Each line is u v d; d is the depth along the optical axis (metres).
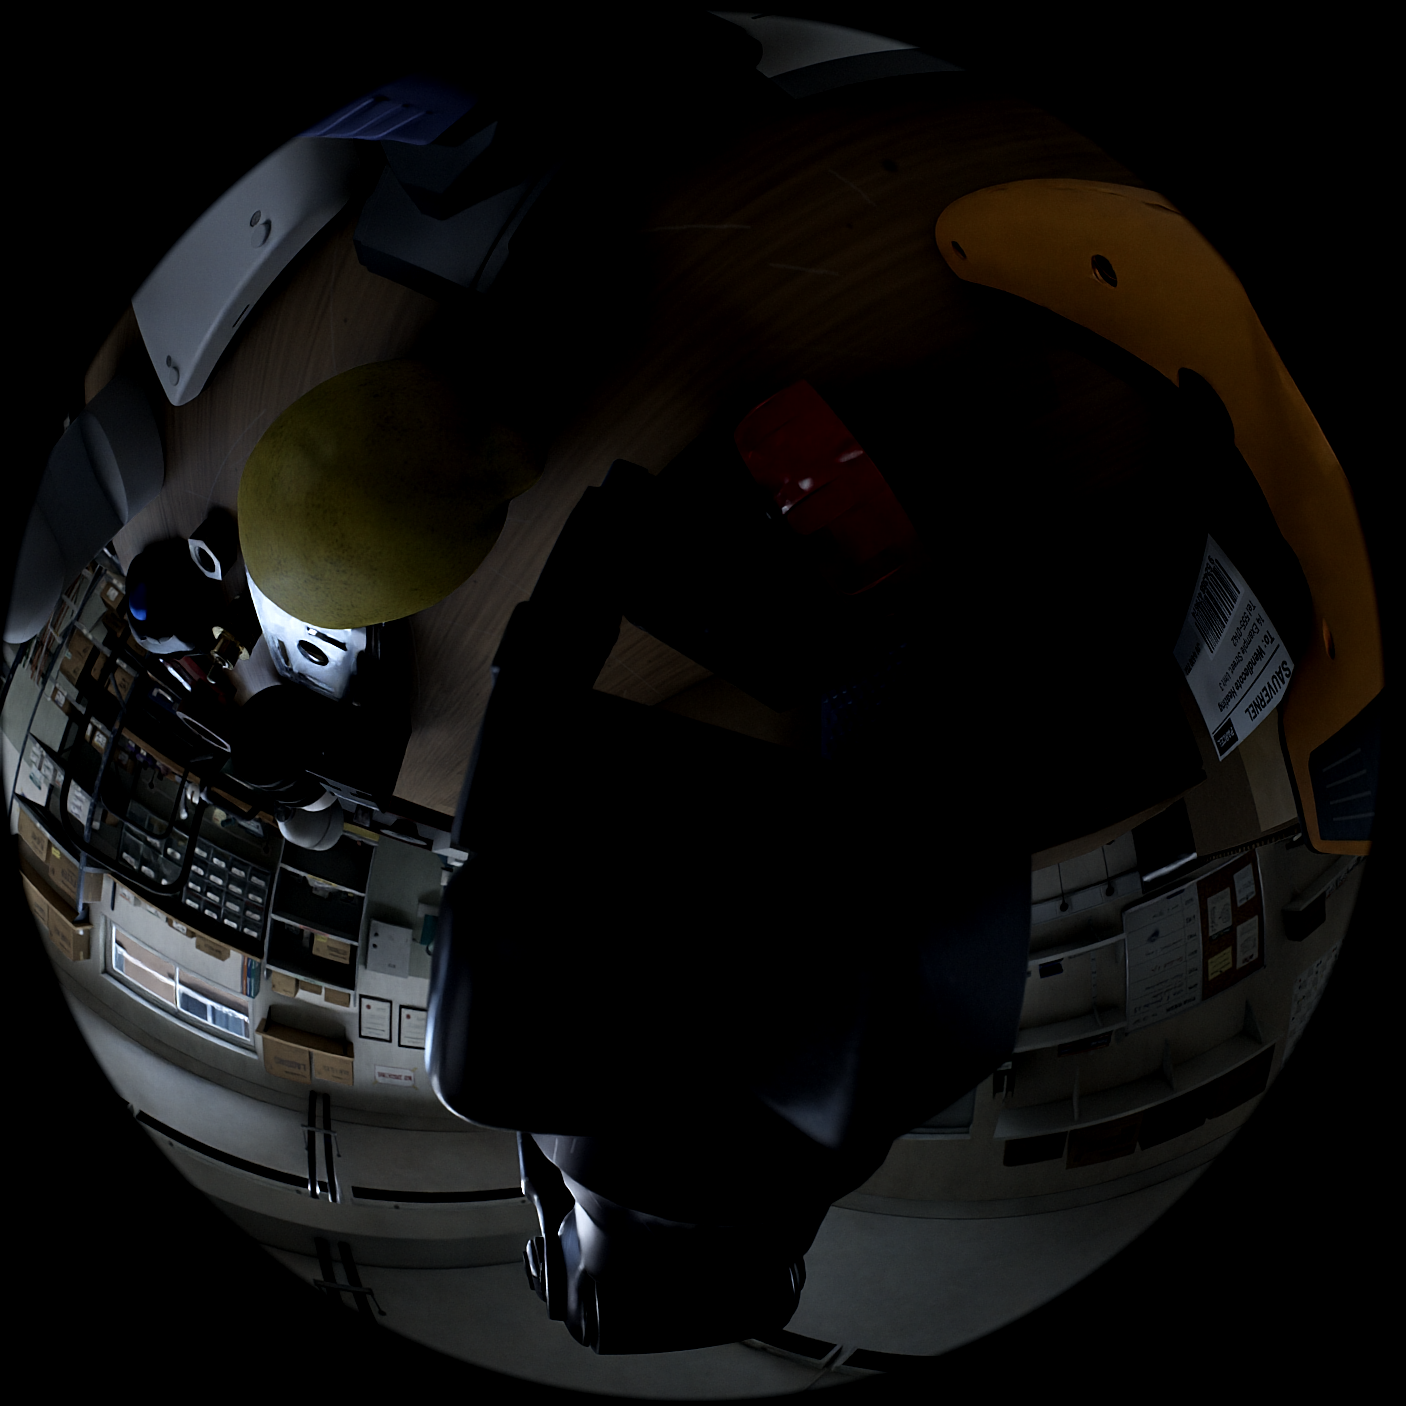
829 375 0.082
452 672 0.209
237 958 0.947
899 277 0.052
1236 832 0.056
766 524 0.073
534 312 0.065
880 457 0.102
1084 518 0.099
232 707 0.247
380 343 0.060
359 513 0.054
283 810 0.467
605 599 0.055
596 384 0.087
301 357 0.050
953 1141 0.833
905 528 0.062
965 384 0.074
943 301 0.054
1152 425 0.052
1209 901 0.510
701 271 0.059
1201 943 0.457
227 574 0.117
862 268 0.052
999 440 0.086
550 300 0.063
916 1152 0.909
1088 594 0.089
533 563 0.145
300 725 0.219
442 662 0.200
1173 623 0.103
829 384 0.084
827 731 0.114
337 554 0.056
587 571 0.055
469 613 0.167
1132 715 0.069
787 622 0.084
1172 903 0.683
